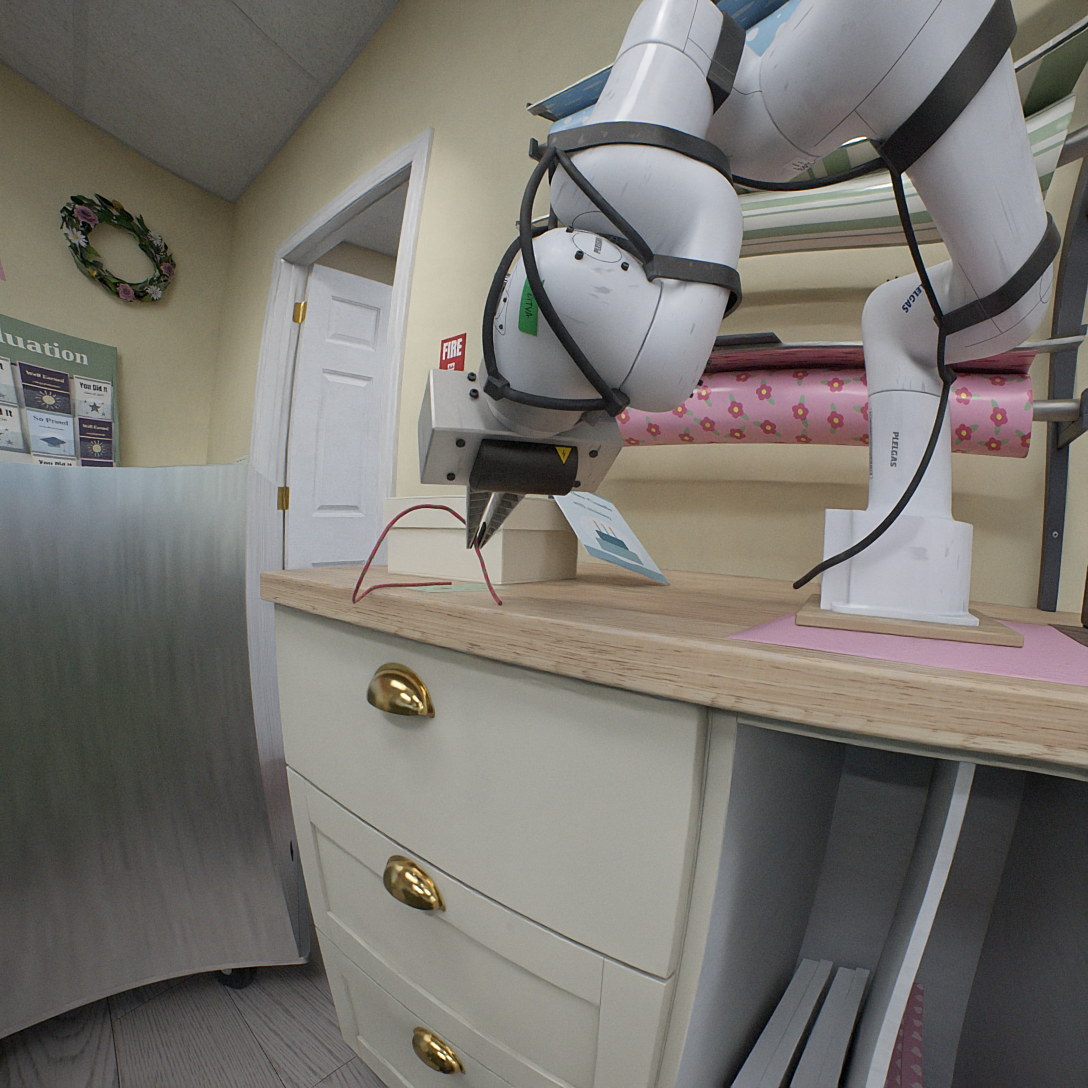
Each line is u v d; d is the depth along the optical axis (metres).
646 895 0.399
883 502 0.430
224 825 0.877
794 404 0.688
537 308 0.277
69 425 1.805
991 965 0.612
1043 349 0.479
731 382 0.742
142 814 0.803
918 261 0.312
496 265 1.206
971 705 0.245
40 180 1.812
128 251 2.000
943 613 0.392
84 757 0.752
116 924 0.796
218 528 0.832
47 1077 0.815
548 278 0.267
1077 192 0.565
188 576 0.816
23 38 1.676
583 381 0.314
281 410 2.064
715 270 0.288
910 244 0.305
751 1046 0.713
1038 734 0.222
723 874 0.396
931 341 0.375
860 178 0.590
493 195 1.200
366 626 0.542
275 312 1.944
